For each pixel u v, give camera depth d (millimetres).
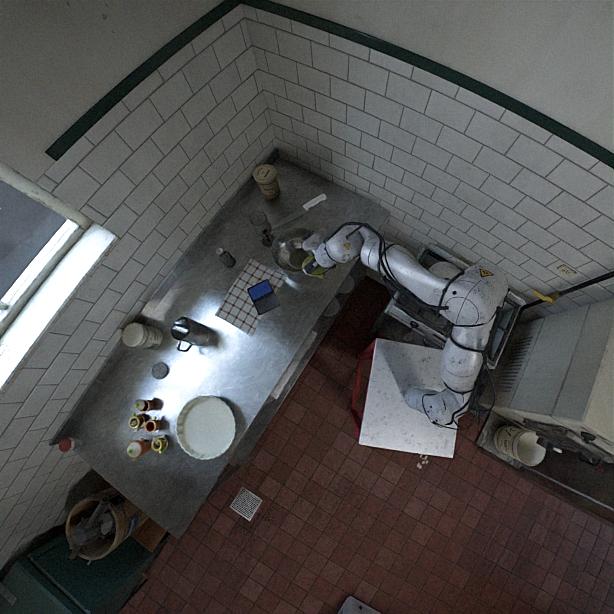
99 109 523
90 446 925
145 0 477
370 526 1678
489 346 429
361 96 743
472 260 1166
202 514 1665
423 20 497
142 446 878
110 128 568
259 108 948
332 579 1595
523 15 410
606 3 344
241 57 752
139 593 1534
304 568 1608
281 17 633
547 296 1021
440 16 476
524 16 411
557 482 1111
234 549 1622
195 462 928
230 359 1015
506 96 539
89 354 865
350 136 912
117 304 875
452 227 1055
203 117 771
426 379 978
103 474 905
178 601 1533
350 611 1418
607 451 770
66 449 866
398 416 948
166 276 1021
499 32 450
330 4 554
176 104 673
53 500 1022
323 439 1799
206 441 938
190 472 920
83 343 820
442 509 1707
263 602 1551
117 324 919
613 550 1642
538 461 1020
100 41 459
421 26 509
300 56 715
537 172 654
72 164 540
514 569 1618
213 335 1033
